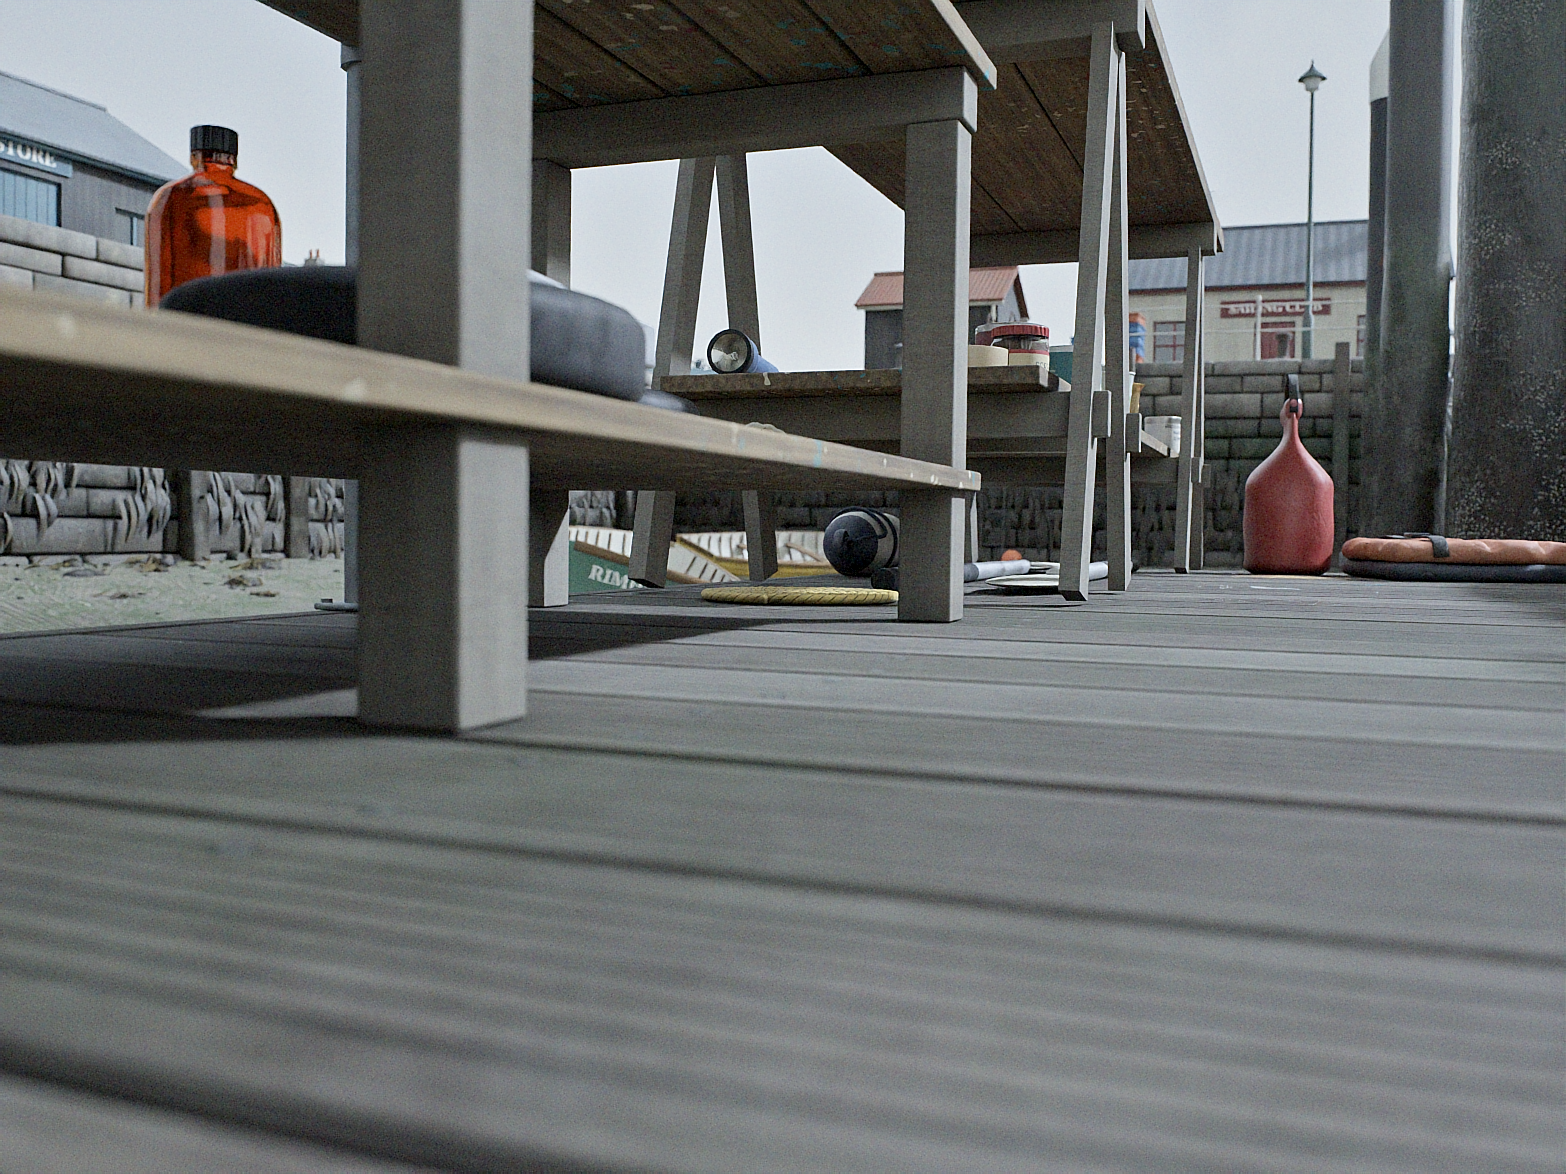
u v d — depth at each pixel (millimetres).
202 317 621
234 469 994
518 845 350
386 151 531
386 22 529
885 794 426
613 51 1194
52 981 236
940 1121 186
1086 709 638
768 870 328
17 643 900
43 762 457
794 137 1285
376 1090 193
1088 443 1561
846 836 366
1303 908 299
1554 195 3837
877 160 2508
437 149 523
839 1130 183
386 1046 210
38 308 335
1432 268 8705
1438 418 8767
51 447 727
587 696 658
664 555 1772
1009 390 1599
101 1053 204
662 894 302
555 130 1362
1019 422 1616
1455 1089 198
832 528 2491
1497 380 3935
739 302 1984
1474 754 513
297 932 268
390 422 531
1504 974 251
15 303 328
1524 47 3852
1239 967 255
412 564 534
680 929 275
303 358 425
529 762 473
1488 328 3954
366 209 535
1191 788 437
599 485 1261
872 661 865
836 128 1259
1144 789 437
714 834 366
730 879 326
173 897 291
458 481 526
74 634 993
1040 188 2691
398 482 535
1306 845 361
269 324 606
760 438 777
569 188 1408
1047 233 3065
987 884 318
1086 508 1560
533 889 304
